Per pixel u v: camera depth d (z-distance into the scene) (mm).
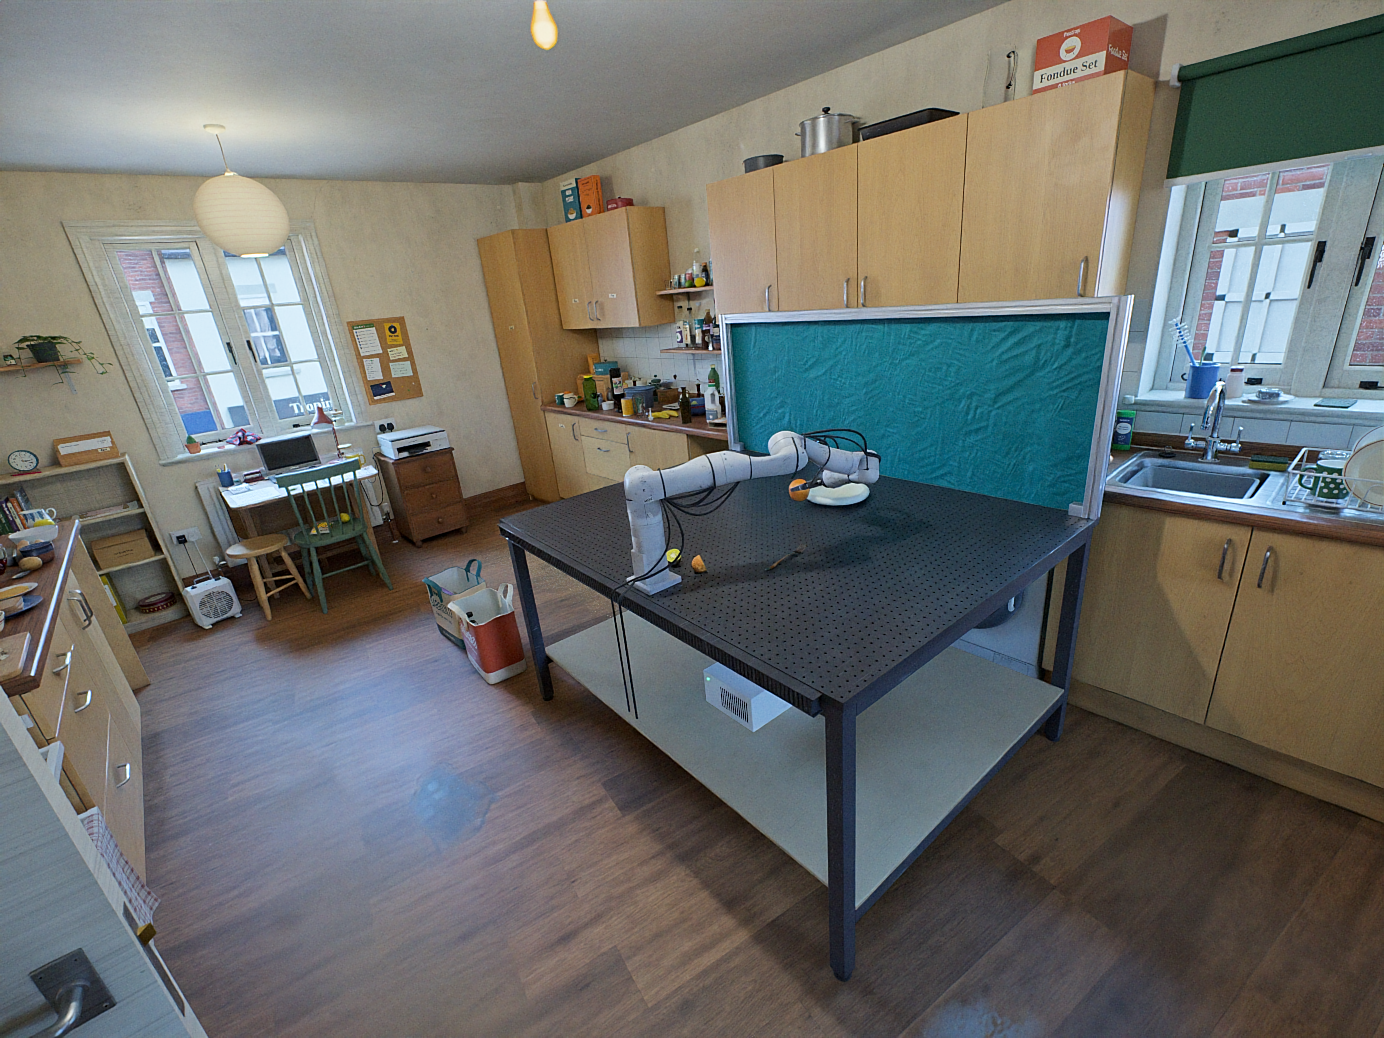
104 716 2124
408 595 3947
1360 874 1694
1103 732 2279
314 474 3553
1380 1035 1355
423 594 3941
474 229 4868
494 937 1752
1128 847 1834
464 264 4874
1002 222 2306
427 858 2027
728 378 3039
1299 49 1823
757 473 1704
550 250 4627
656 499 1670
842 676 1306
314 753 2576
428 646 3319
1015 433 2093
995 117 2220
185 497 4042
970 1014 1465
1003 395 2085
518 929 1768
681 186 3880
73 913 672
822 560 1846
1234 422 2228
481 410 5212
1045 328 1927
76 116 2592
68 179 3414
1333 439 2052
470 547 4644
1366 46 1753
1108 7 2144
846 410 2606
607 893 1849
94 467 3701
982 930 1646
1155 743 2205
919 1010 1483
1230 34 1950
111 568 3656
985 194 2320
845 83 2910
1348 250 2029
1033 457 2071
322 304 4312
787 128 3207
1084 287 2175
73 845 658
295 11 1904
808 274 3006
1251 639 1890
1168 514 1953
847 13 2314
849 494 2346
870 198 2657
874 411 2499
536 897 1858
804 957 1623
